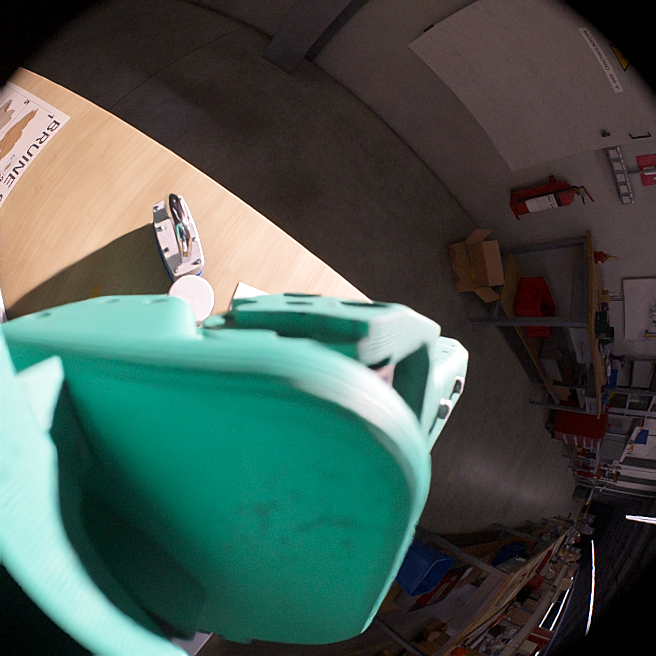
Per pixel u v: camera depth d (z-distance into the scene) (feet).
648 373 5.412
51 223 0.554
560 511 19.364
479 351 6.307
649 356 4.925
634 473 14.670
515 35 1.454
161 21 2.334
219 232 0.853
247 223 0.897
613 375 6.189
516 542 8.553
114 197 0.668
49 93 0.401
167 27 2.456
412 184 5.166
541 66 1.650
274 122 3.735
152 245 0.748
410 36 2.748
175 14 2.423
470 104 2.930
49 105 0.425
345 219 4.385
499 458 7.384
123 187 0.679
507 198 4.953
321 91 4.128
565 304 6.434
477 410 6.387
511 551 7.058
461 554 3.939
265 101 3.631
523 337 6.257
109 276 0.682
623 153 2.096
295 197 3.960
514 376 7.482
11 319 0.488
